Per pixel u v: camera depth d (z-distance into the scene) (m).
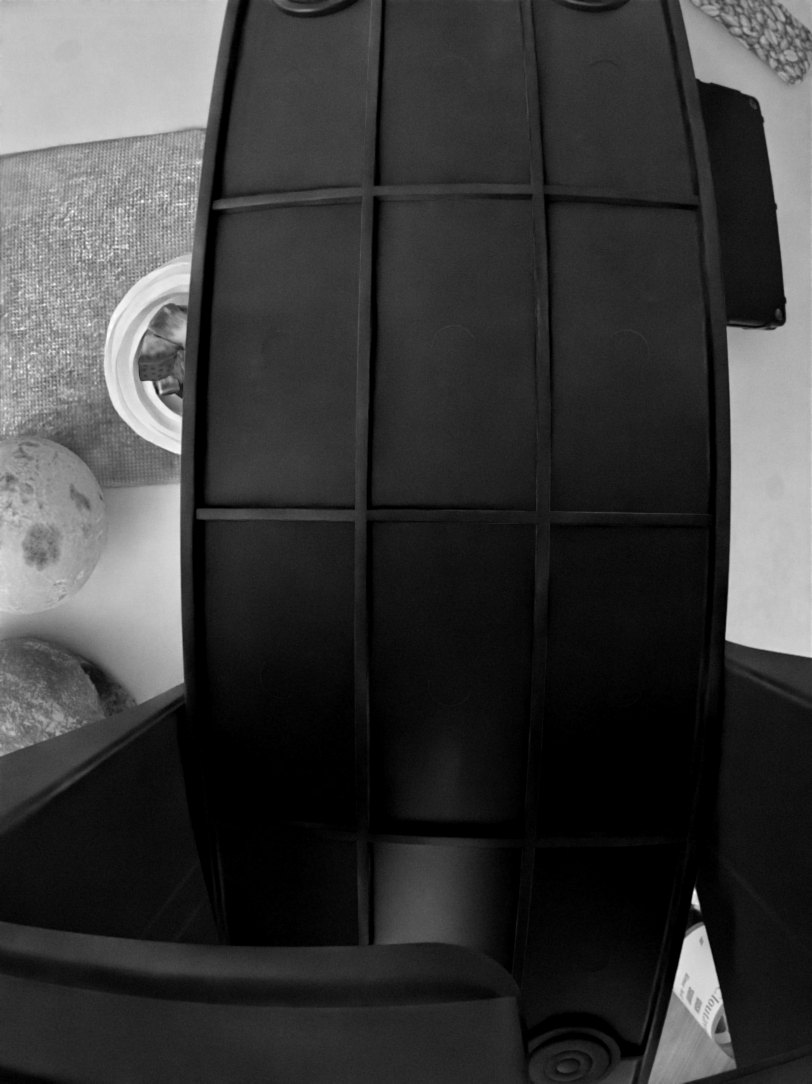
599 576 0.081
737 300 0.282
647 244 0.079
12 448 0.209
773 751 0.066
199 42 0.238
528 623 0.082
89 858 0.060
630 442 0.080
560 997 0.083
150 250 0.247
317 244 0.082
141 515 0.264
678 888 0.080
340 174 0.082
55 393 0.247
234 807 0.086
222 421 0.084
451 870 0.084
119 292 0.247
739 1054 0.067
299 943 0.086
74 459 0.225
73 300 0.243
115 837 0.065
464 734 0.083
